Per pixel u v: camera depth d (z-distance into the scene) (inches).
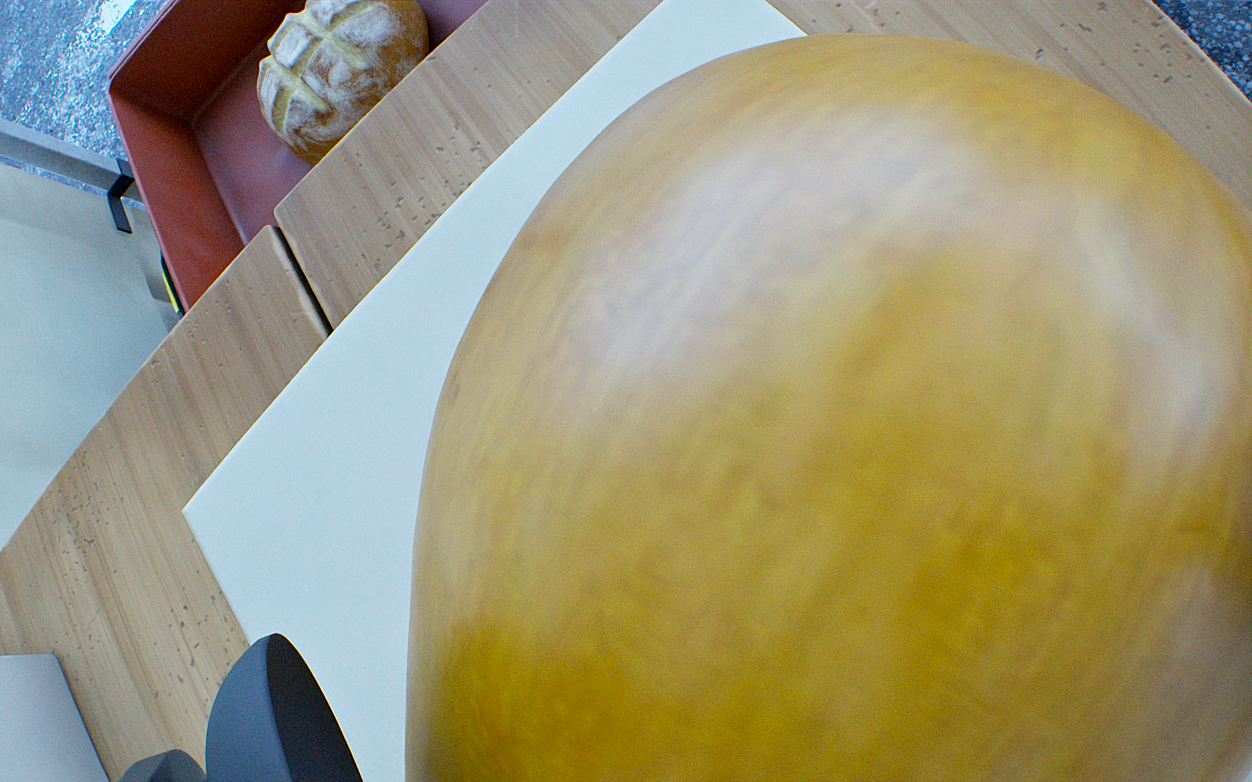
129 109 34.78
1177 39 6.40
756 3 8.01
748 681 3.01
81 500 11.39
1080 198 2.87
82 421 35.30
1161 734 2.82
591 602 3.30
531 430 3.53
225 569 10.13
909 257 2.88
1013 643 2.74
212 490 10.28
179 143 36.69
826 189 3.05
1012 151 2.97
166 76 35.73
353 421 9.48
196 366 10.58
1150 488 2.67
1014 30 7.02
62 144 41.32
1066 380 2.70
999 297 2.78
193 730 10.24
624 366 3.26
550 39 8.91
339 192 9.86
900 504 2.80
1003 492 2.71
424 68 9.53
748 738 3.05
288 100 31.67
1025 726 2.78
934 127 3.06
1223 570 2.72
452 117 9.31
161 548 10.63
